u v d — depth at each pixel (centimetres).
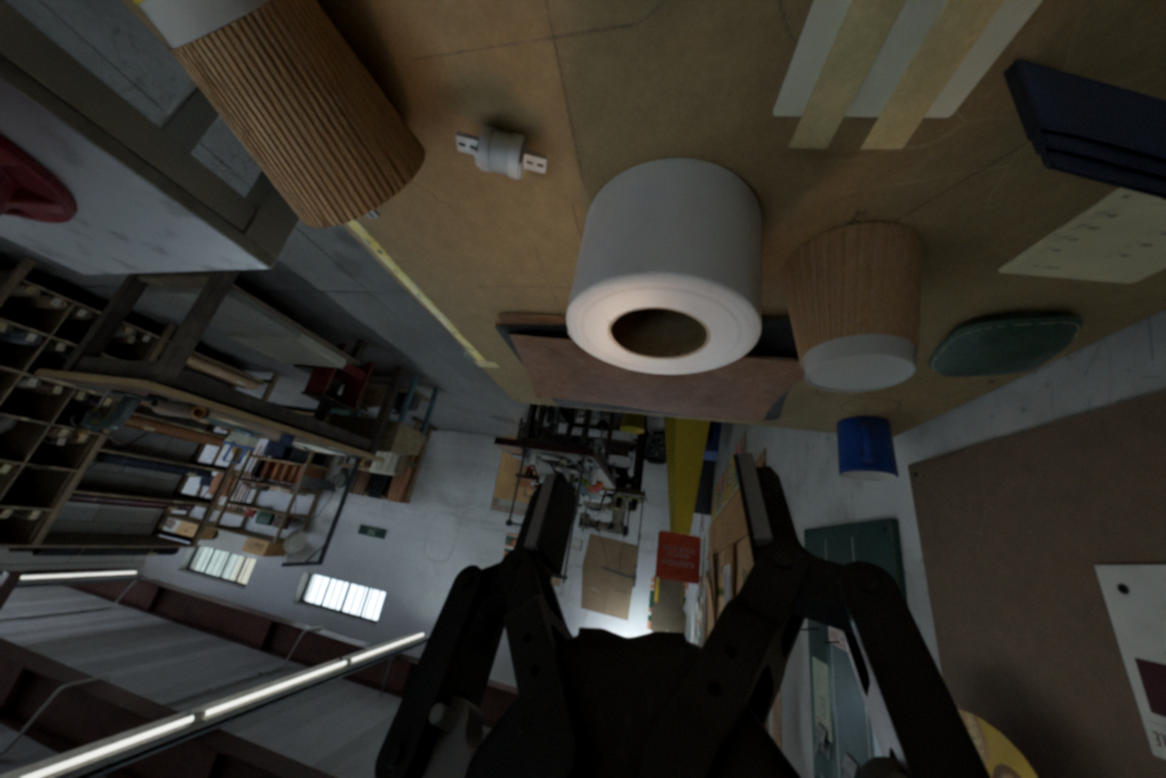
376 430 322.9
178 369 188.9
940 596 58.2
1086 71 19.6
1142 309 33.2
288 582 541.0
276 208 44.8
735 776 7.8
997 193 26.1
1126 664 34.5
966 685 52.1
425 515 538.0
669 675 9.5
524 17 21.4
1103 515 37.6
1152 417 34.4
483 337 60.7
